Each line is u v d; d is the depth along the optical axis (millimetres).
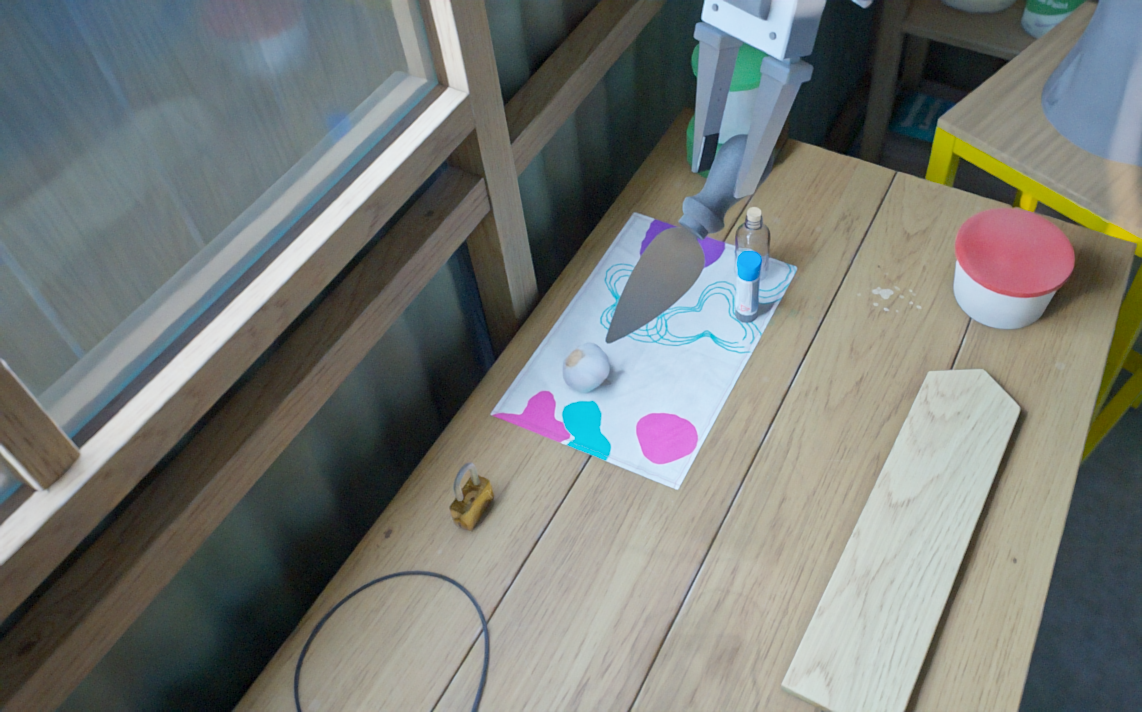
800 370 1140
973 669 932
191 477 797
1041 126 1534
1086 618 1878
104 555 755
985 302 1157
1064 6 2073
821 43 2261
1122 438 2127
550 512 1020
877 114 2356
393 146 888
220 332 755
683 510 1025
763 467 1059
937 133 1560
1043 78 1607
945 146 1563
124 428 702
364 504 1125
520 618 951
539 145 1102
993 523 1025
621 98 1386
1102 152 1485
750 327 1175
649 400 1107
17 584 657
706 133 830
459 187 1007
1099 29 1439
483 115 972
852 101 2676
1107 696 1791
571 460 1059
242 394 846
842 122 2621
